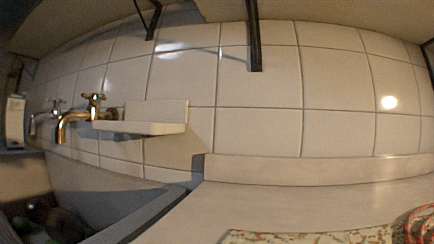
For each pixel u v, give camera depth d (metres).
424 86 0.198
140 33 0.360
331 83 0.262
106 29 0.398
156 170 0.331
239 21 0.303
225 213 0.167
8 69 0.802
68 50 0.450
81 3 0.253
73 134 0.405
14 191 0.244
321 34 0.264
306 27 0.271
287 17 0.267
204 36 0.319
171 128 0.259
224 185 0.264
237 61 0.301
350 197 0.177
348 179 0.229
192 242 0.107
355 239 0.082
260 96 0.290
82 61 0.413
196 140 0.313
